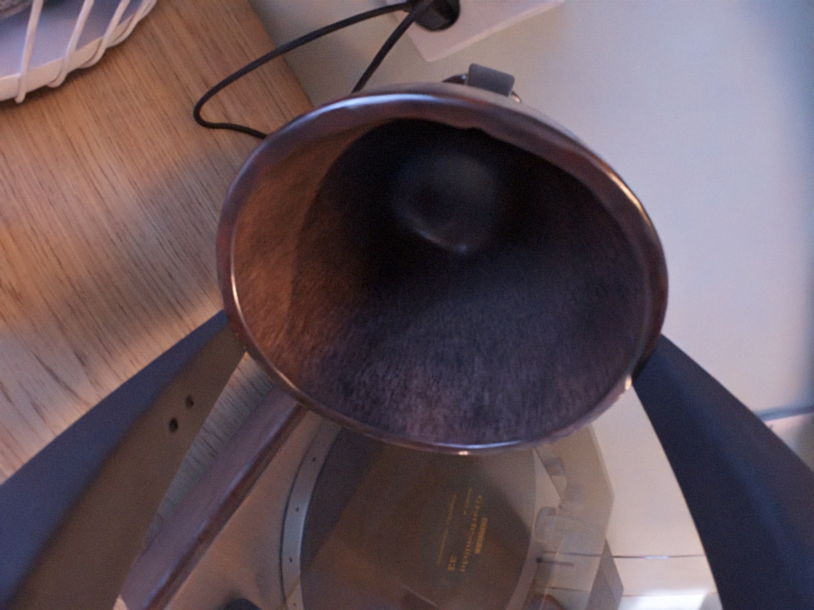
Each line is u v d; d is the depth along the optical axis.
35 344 0.163
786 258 0.252
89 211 0.200
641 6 0.206
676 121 0.248
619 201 0.051
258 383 0.280
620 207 0.052
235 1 0.301
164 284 0.237
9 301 0.152
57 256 0.181
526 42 0.268
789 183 0.217
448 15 0.245
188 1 0.260
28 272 0.164
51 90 0.173
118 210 0.216
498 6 0.227
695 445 0.051
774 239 0.251
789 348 0.291
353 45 0.329
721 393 0.054
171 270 0.243
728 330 0.325
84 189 0.197
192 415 0.066
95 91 0.201
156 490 0.052
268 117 0.322
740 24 0.171
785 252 0.250
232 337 0.084
